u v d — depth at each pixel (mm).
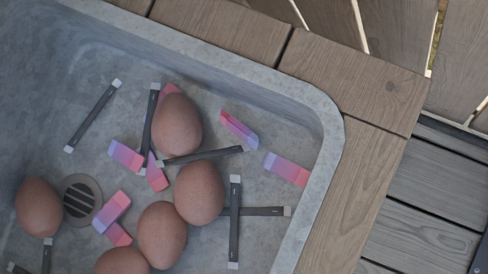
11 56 690
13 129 738
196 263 776
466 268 1448
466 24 695
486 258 1431
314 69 634
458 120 1407
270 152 783
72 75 808
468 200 1466
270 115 794
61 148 797
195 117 757
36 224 730
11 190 773
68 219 785
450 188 1470
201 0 646
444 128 1414
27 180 755
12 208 785
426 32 795
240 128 772
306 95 629
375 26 870
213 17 643
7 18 660
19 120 744
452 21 705
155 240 723
